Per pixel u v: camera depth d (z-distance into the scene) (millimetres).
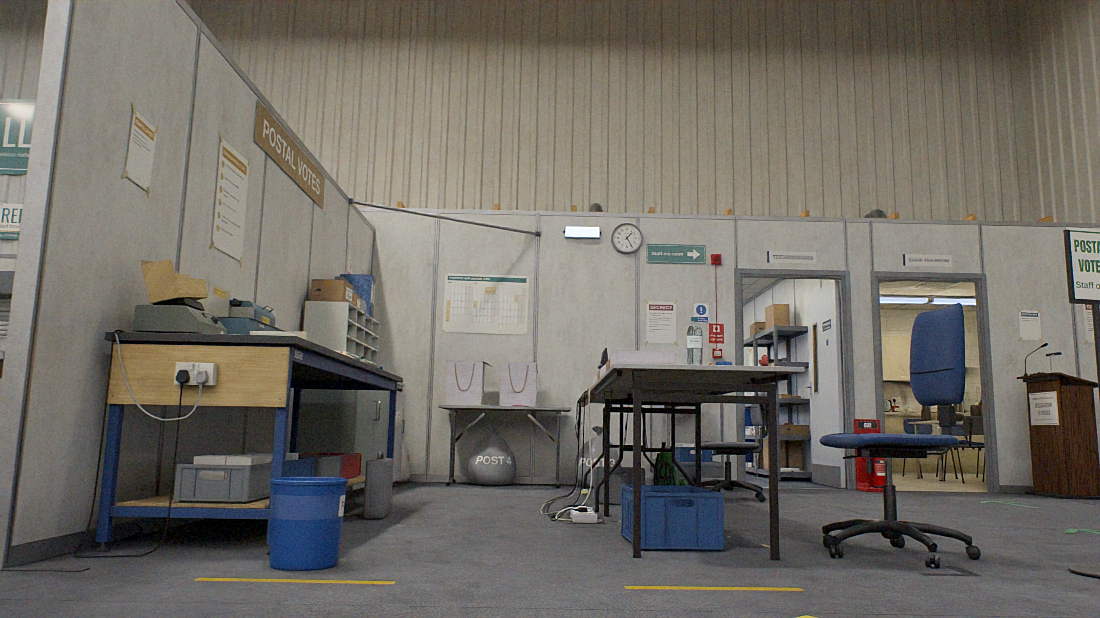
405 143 13546
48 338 2885
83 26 3060
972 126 13743
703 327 8070
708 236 8214
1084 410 7278
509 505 5417
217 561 2912
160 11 3655
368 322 6609
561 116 13681
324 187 6326
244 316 3978
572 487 7400
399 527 4053
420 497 5936
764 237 8220
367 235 7889
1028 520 5067
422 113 13658
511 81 13766
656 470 5483
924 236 8242
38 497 2847
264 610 2141
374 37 13856
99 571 2667
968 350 13118
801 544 3697
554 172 13524
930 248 8224
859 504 6076
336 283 5870
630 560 3123
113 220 3298
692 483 5096
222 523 4077
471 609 2201
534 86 13720
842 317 8108
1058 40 12951
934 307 12974
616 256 8170
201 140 4110
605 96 13709
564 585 2578
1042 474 7530
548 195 13431
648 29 13942
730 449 6258
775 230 8232
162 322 3250
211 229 4254
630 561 3098
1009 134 13712
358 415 5735
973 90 13810
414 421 7892
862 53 13925
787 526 4448
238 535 3631
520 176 13511
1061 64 12862
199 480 3206
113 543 3309
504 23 13907
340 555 3108
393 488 6820
